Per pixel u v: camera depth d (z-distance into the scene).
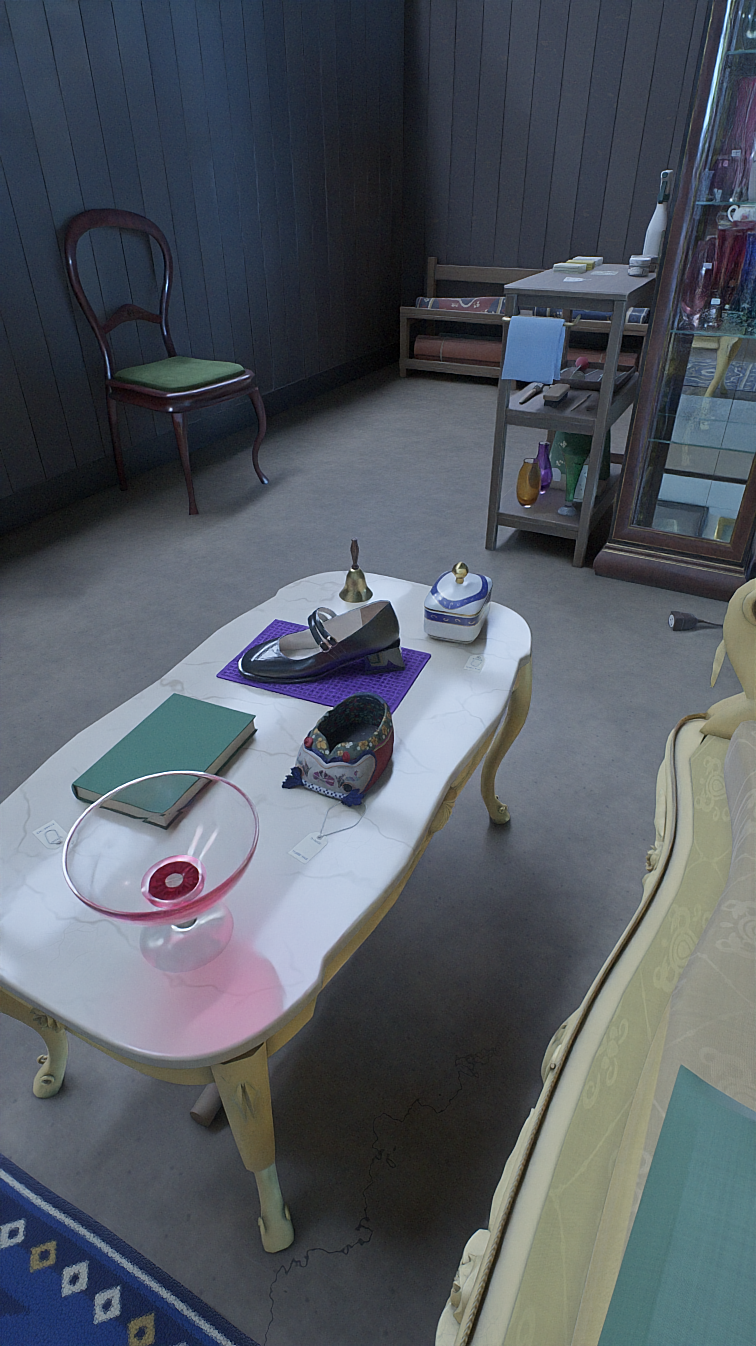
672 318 1.908
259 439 2.935
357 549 1.243
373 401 4.103
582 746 1.647
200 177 3.013
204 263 3.157
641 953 0.788
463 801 1.507
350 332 4.337
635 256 2.263
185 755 0.907
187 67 2.815
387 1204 0.922
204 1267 0.870
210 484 3.037
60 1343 0.810
